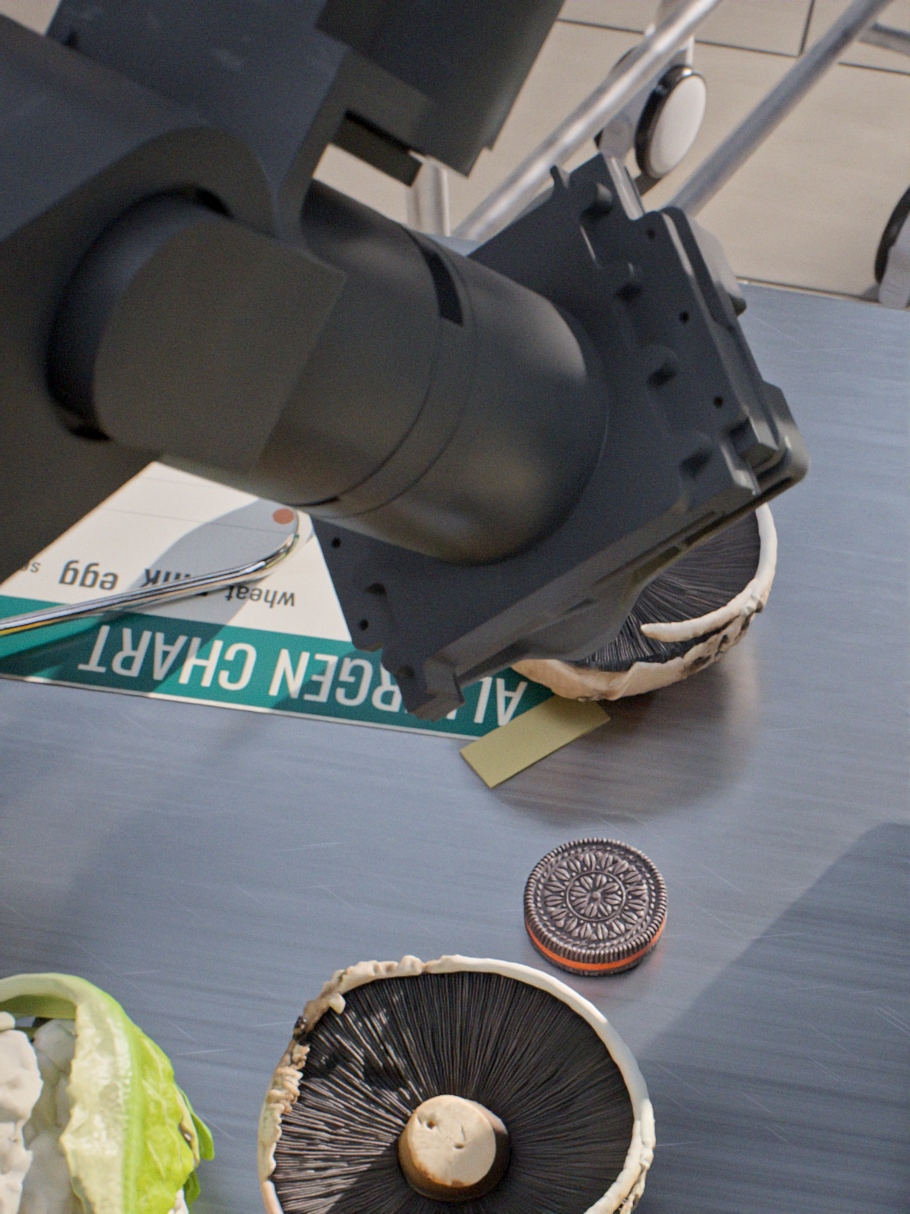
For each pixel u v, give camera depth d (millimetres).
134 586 844
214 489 870
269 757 811
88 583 844
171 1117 615
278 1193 683
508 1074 716
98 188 330
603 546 487
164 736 812
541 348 471
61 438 351
